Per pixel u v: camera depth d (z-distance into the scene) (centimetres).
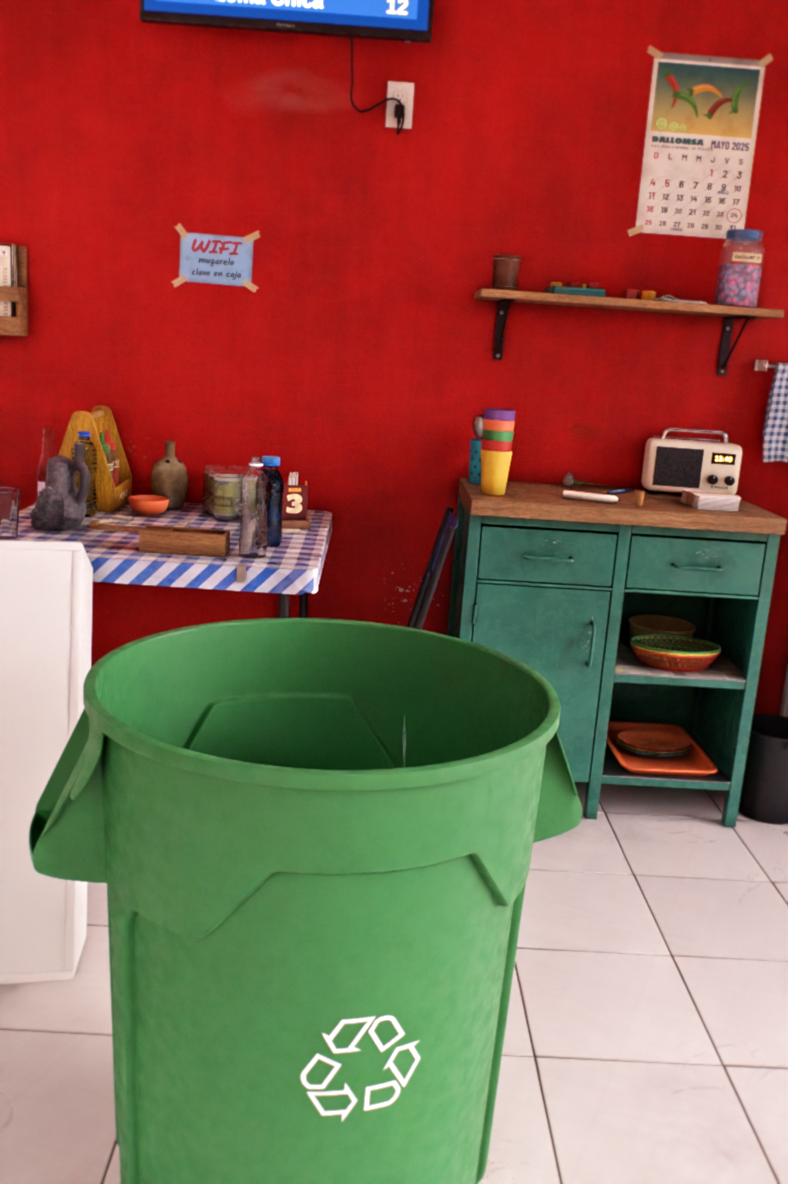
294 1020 117.9
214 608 306.6
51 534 240.2
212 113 275.5
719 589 265.9
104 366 290.2
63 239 282.4
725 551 263.6
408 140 277.5
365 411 293.9
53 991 193.0
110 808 123.2
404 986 120.0
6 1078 169.8
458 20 270.9
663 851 264.7
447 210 281.7
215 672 161.3
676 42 272.6
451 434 295.6
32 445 295.1
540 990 203.4
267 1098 120.8
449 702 162.3
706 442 286.9
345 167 278.9
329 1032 118.6
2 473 296.8
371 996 118.6
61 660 182.7
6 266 279.3
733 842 272.3
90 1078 171.2
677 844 269.1
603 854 261.0
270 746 167.2
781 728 294.9
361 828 110.8
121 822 121.0
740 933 228.6
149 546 227.3
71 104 274.6
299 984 116.7
